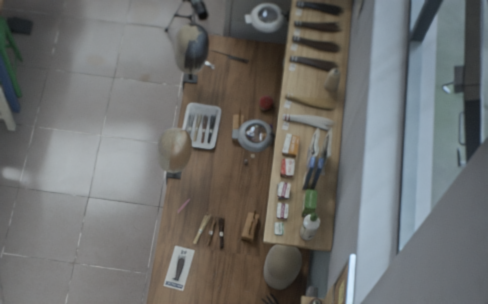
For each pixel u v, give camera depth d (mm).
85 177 4251
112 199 4201
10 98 4256
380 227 2222
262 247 3250
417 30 2364
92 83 4474
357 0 2955
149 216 4162
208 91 3533
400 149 2315
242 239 3261
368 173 2286
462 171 1293
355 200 2344
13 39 4333
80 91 4454
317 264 3041
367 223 2227
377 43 2455
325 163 2714
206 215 3305
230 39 3638
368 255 2190
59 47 4567
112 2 4686
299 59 2947
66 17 4646
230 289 3182
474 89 1183
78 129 4362
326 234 2704
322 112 2886
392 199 2254
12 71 4248
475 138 1276
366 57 2526
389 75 2411
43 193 4216
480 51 1204
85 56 4543
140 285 4018
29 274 4044
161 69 4507
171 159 3087
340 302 2277
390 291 1701
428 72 2414
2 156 4301
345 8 3060
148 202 4193
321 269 2901
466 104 1190
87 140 4336
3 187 4230
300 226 2716
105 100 4431
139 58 4536
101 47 4565
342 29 3023
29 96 4444
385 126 2344
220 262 3226
